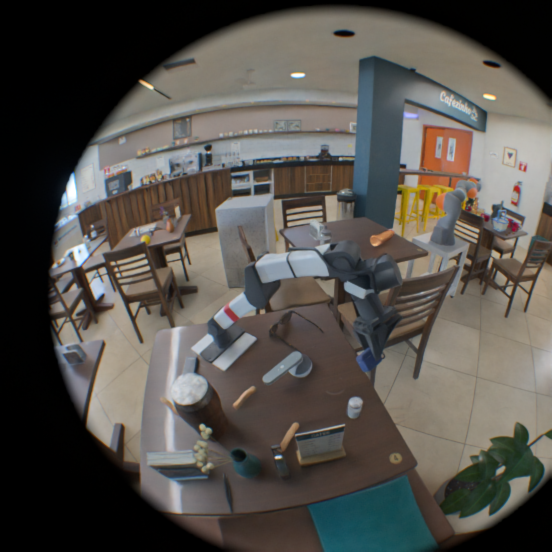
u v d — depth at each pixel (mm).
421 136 5618
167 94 2678
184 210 3496
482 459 702
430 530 511
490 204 4721
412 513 532
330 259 540
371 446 592
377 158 3034
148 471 412
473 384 1593
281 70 2804
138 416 1172
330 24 1303
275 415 664
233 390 722
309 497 458
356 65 2602
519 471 450
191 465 416
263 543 469
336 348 909
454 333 2070
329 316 1060
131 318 1629
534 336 1991
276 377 700
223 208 2075
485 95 2708
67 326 1681
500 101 2716
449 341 1987
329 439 506
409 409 1459
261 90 3988
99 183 3870
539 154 3104
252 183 5215
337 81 3645
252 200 2283
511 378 1596
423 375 1695
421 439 1266
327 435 490
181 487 409
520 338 1981
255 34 1381
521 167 3631
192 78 2305
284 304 1592
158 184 2969
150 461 374
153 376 707
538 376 1567
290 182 5526
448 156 5111
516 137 3450
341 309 1576
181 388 514
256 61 2228
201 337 905
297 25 1298
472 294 2604
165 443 511
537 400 1370
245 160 5348
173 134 4235
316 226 1695
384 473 519
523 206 3893
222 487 445
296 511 602
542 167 3155
